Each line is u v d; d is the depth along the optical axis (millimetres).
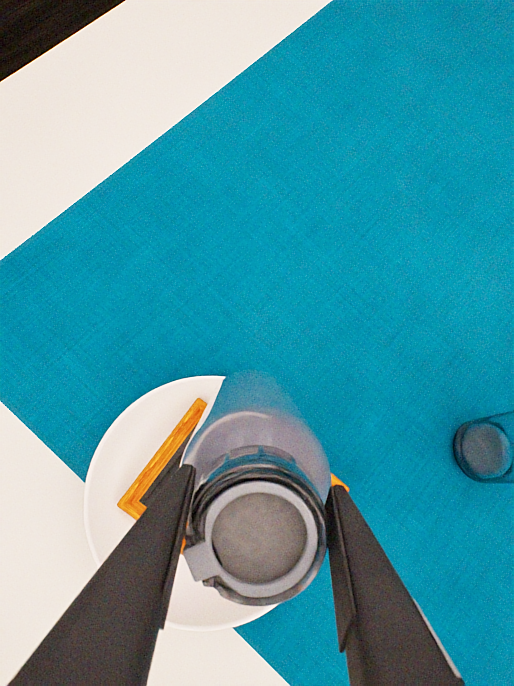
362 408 495
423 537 471
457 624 455
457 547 473
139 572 125
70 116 534
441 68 631
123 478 429
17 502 427
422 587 458
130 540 134
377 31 631
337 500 163
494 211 584
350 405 494
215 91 571
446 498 484
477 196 586
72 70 549
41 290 478
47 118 529
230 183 541
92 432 450
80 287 484
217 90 572
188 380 435
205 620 392
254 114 569
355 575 135
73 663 102
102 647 106
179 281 502
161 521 142
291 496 149
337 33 620
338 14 628
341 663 431
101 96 546
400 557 462
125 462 431
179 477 161
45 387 454
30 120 525
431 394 511
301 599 440
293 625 433
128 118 544
